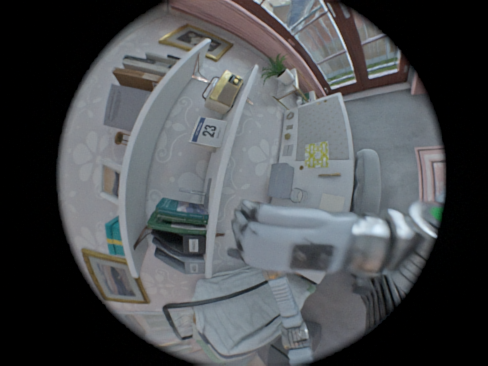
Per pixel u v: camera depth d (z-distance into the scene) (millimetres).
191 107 447
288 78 589
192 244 311
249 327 155
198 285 350
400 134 318
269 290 421
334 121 457
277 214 91
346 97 822
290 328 94
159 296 263
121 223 147
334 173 436
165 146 398
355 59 319
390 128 407
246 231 98
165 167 407
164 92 228
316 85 789
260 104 714
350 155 375
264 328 158
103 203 179
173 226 282
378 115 505
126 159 167
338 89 807
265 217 94
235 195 636
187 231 309
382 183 503
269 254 83
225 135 391
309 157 589
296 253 71
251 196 703
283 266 76
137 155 217
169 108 358
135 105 191
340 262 51
